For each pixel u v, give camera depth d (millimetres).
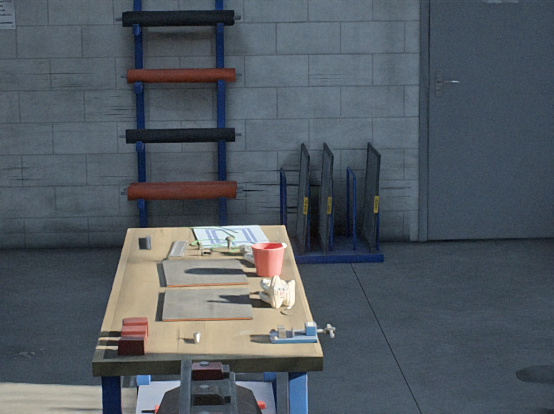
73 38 8776
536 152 9038
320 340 6817
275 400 5514
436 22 8863
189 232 5360
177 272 4654
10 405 5888
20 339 6892
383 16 8840
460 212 9084
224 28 8807
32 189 8930
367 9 8827
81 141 8890
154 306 4248
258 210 9020
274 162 8970
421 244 9004
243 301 4259
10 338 6912
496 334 6888
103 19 8764
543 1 8871
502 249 8826
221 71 8668
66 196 8947
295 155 8968
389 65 8895
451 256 8643
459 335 6877
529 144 9027
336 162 8988
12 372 6351
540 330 6950
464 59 8912
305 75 8882
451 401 5877
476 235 9116
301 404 3756
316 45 8852
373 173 8645
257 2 8789
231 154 8948
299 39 8841
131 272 4701
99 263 8557
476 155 9024
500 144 9018
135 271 4715
